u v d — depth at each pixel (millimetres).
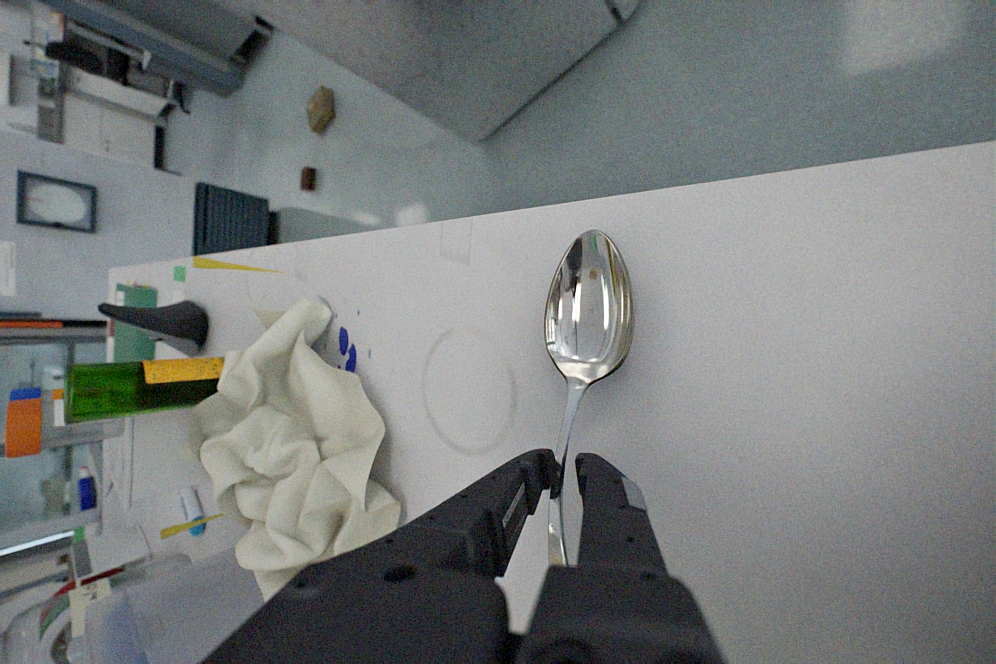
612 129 1039
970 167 70
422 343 168
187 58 2655
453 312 156
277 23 793
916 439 74
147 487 248
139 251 1900
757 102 830
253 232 2348
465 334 151
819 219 83
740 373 92
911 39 685
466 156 1391
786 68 799
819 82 765
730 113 862
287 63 2411
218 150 3305
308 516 185
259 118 2702
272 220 2526
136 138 4500
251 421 216
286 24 799
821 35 764
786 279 87
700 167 900
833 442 81
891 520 76
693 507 98
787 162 795
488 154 1324
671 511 102
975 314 69
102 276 1804
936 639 72
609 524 70
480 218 147
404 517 174
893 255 76
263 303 285
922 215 74
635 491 80
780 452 87
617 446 111
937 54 665
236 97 3024
